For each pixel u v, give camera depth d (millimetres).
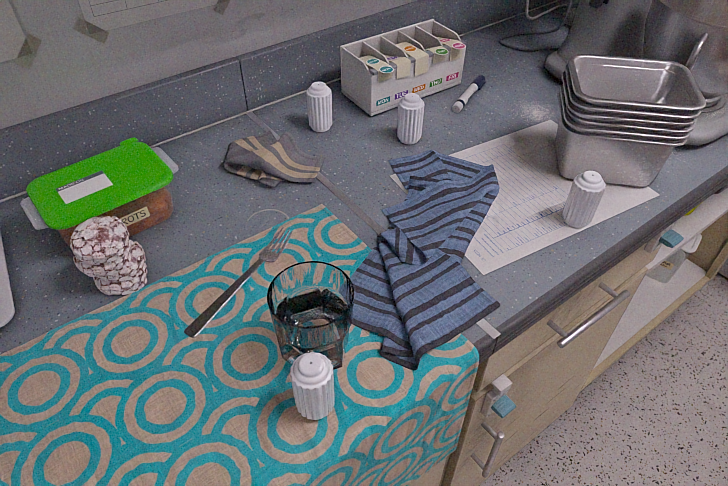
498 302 678
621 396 1594
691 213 1412
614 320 1128
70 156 838
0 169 787
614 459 1462
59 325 654
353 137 934
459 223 758
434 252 719
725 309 1822
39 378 602
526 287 698
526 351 860
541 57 1143
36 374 605
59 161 832
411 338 620
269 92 993
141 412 573
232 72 924
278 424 564
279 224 778
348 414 570
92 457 539
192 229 772
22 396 586
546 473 1436
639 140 762
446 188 808
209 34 887
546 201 815
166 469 531
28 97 778
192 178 853
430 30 1057
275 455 539
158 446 547
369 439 567
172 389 592
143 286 695
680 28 830
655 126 748
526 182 847
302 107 1001
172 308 670
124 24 798
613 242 756
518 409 1063
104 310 668
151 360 618
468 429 921
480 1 1190
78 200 703
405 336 637
